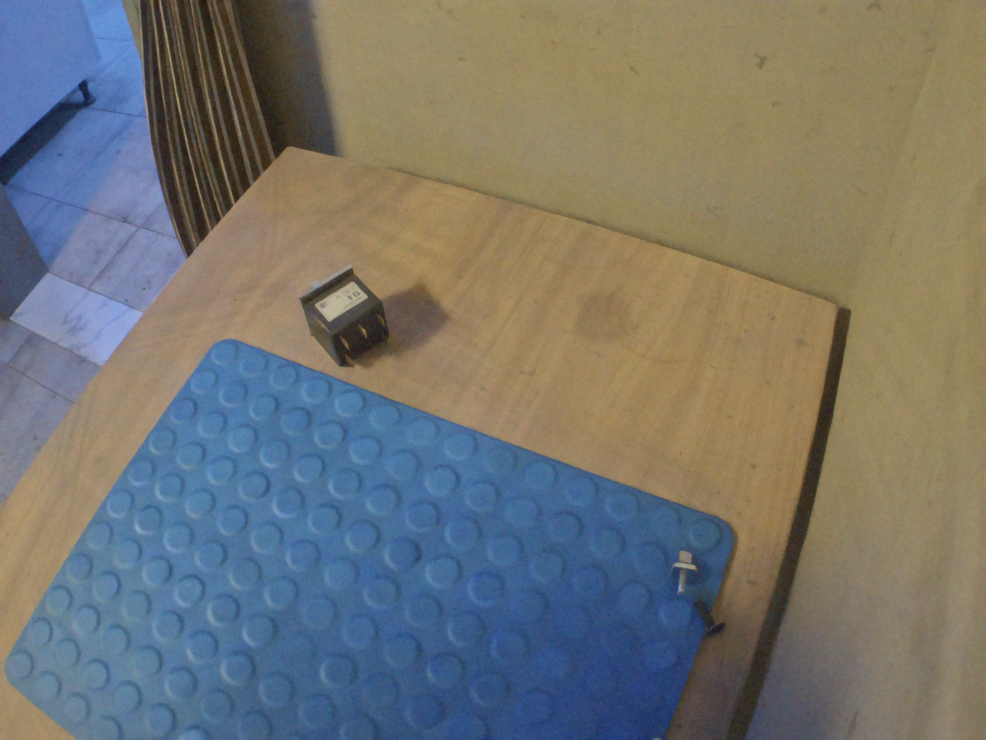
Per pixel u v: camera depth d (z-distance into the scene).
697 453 0.469
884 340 0.395
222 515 0.451
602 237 0.578
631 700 0.380
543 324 0.531
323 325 0.492
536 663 0.395
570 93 0.584
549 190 0.676
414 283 0.558
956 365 0.251
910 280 0.367
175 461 0.474
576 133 0.613
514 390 0.501
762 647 0.439
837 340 0.573
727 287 0.546
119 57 2.455
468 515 0.448
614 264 0.562
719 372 0.503
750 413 0.484
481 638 0.404
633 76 0.547
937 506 0.226
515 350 0.520
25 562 0.434
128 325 1.685
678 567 0.409
